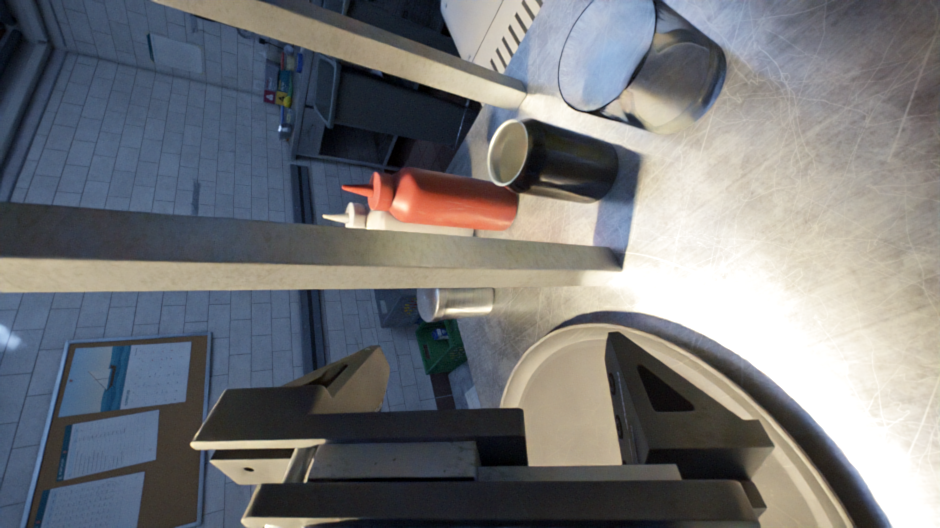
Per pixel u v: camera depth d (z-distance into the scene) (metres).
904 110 0.206
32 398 1.518
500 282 0.299
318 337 2.163
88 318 1.740
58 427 1.502
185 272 0.185
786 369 0.249
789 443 0.232
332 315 2.297
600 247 0.359
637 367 0.126
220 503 1.609
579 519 0.071
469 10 0.798
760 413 0.245
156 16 2.396
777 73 0.256
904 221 0.206
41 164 1.999
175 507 1.534
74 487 1.436
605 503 0.072
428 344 2.400
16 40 2.244
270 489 0.084
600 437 0.368
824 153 0.234
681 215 0.309
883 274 0.212
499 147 0.353
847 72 0.226
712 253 0.289
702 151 0.296
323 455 0.091
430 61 0.406
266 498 0.082
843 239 0.226
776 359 0.253
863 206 0.219
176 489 1.563
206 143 2.540
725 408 0.108
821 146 0.236
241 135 2.712
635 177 0.346
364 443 0.092
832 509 0.218
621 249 0.357
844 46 0.227
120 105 2.397
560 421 0.413
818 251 0.236
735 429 0.103
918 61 0.202
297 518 0.078
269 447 0.096
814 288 0.237
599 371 0.370
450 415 0.092
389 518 0.076
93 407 1.580
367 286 0.247
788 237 0.249
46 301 1.703
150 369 1.737
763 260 0.261
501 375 0.515
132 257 0.169
